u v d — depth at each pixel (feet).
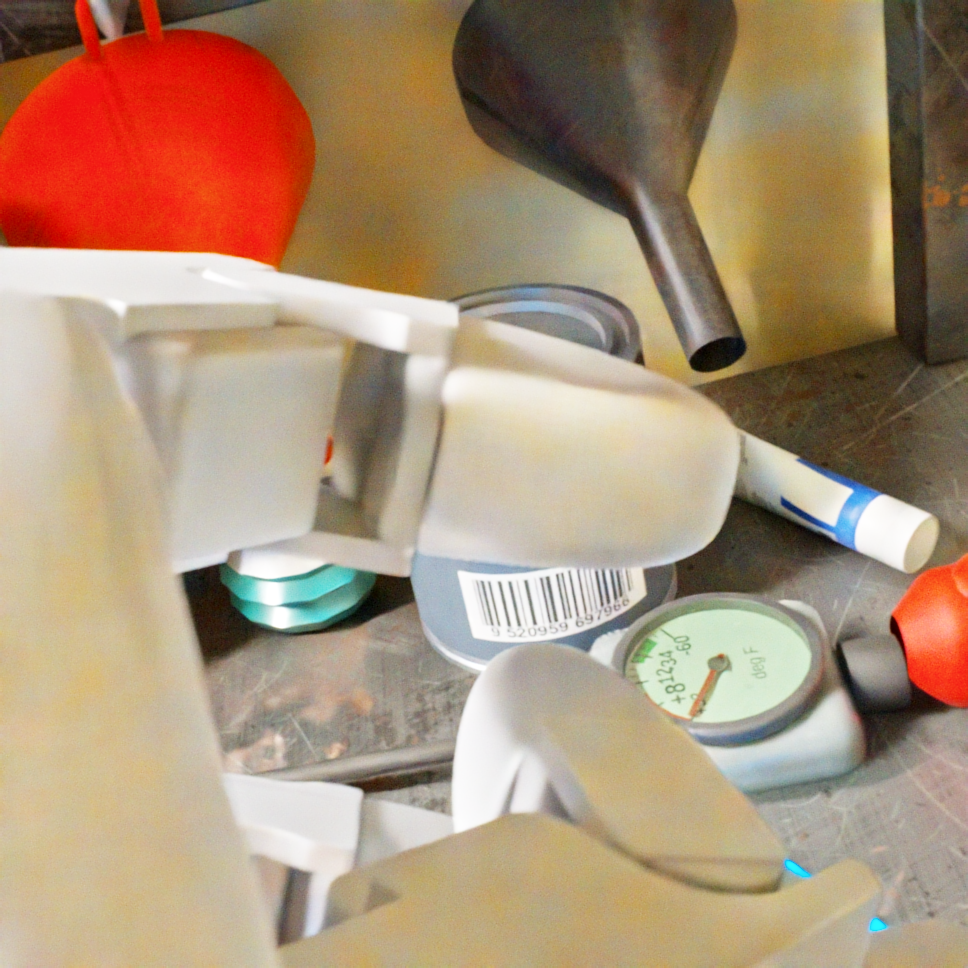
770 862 0.372
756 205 2.528
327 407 0.469
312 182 2.384
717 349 1.860
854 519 2.010
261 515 0.458
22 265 0.439
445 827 0.564
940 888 1.589
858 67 2.428
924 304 2.358
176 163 1.894
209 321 0.441
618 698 0.466
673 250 1.862
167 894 0.217
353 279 2.482
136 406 0.417
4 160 1.939
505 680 0.486
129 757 0.231
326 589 2.083
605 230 2.508
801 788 1.739
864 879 0.374
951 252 2.313
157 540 0.282
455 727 1.931
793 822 1.699
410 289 2.508
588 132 1.926
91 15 1.841
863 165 2.521
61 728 0.227
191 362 0.413
